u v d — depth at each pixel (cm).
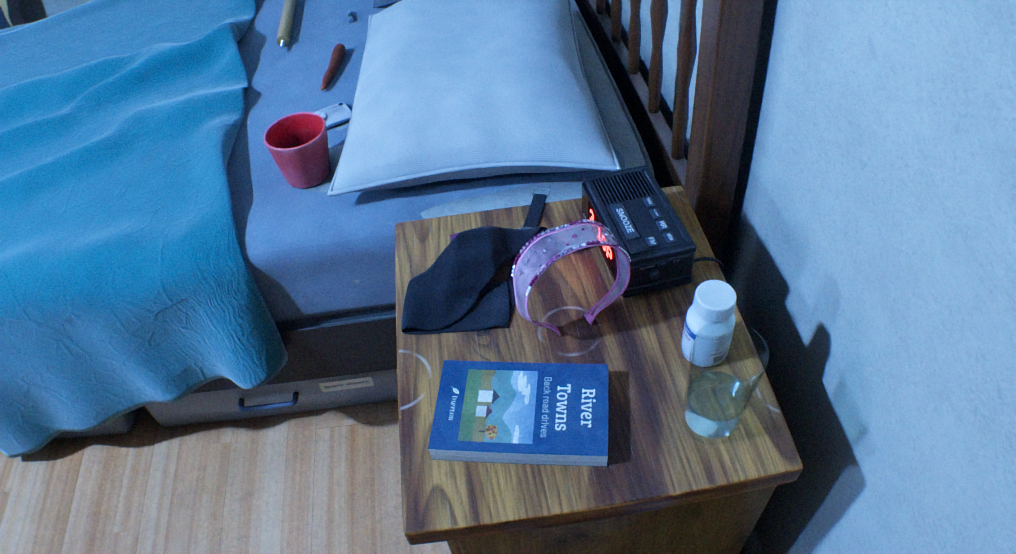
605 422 68.5
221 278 106.7
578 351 77.6
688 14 96.3
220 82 142.9
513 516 64.6
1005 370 47.1
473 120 105.2
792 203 85.0
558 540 75.5
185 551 124.3
